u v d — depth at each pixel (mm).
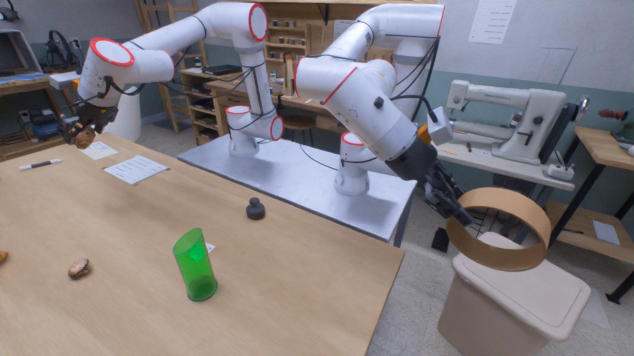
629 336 1474
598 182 1871
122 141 1326
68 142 697
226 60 3080
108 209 882
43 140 2626
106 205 900
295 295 636
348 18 2197
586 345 1426
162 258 717
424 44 731
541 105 1468
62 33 2879
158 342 538
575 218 1836
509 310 1042
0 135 2699
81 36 3019
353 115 404
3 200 906
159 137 3526
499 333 1141
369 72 446
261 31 945
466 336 1303
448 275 1785
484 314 1171
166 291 635
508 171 1520
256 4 888
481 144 1820
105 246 747
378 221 916
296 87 527
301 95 543
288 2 2222
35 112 2871
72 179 1026
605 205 1909
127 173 1069
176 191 980
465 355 1353
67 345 528
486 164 1574
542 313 1008
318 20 2327
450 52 1967
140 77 650
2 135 2710
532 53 1745
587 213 1888
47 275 662
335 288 655
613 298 1651
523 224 1675
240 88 2352
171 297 622
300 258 731
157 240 772
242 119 1198
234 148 1284
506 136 1635
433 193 398
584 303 1056
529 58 1764
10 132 2753
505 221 2277
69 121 642
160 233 796
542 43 1701
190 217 861
